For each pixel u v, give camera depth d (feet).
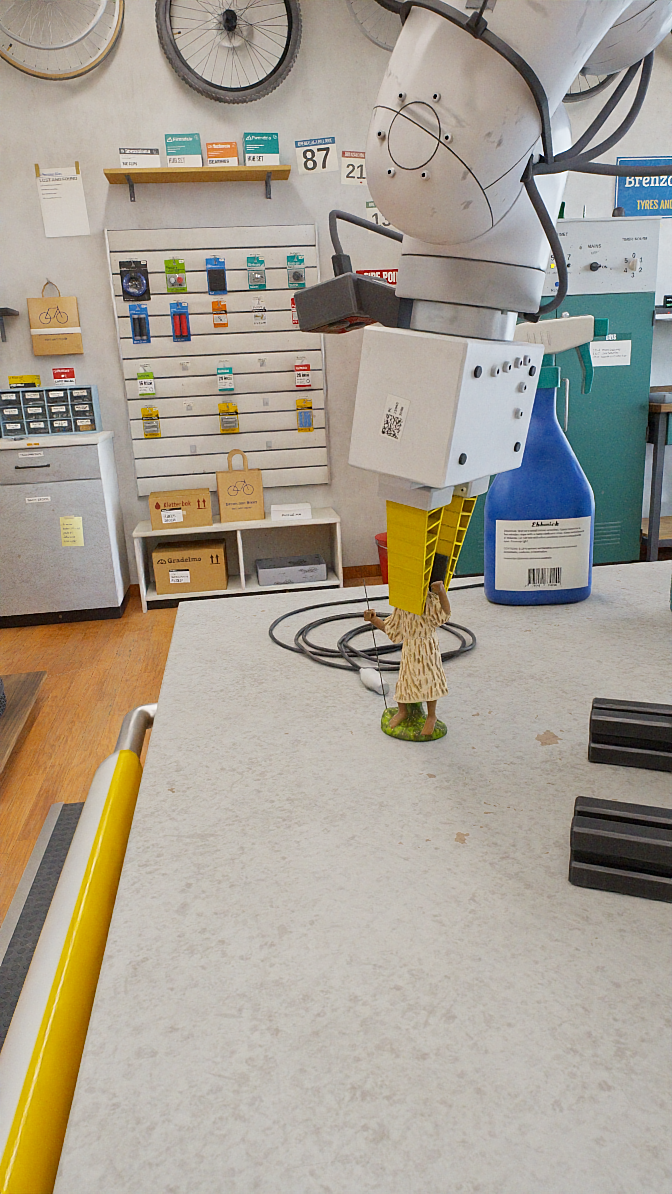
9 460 11.485
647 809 1.149
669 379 14.187
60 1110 1.131
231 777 1.508
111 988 0.993
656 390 14.108
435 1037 0.894
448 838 1.274
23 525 11.765
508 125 1.022
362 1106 0.815
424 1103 0.814
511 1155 0.756
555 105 1.037
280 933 1.076
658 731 1.424
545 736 1.608
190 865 1.238
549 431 2.360
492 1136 0.775
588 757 1.492
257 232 12.487
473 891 1.141
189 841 1.304
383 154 1.098
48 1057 1.176
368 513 14.091
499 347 1.302
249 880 1.193
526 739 1.599
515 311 1.333
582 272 11.815
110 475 12.571
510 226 1.204
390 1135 0.782
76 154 11.931
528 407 1.495
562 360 12.137
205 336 12.803
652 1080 0.827
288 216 12.576
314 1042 0.896
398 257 12.976
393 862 1.219
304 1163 0.758
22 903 5.666
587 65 1.165
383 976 0.989
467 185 1.075
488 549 2.491
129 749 2.219
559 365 12.152
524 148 1.058
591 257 11.773
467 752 1.558
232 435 13.293
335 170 12.473
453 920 1.083
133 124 11.927
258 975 1.002
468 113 1.023
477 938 1.047
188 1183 0.745
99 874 1.621
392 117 1.076
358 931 1.072
